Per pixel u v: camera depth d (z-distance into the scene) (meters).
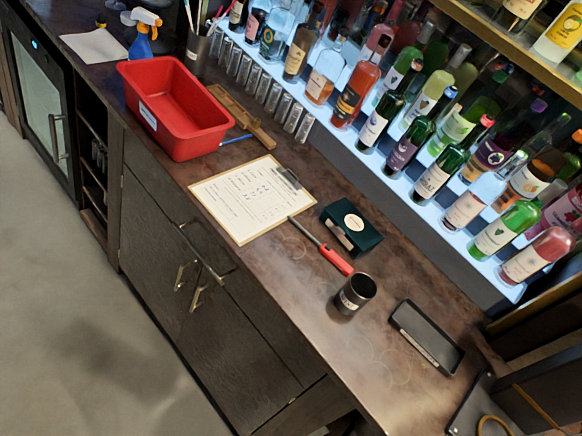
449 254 1.176
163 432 1.587
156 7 1.297
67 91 1.496
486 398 0.967
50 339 1.657
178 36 1.533
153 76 1.219
